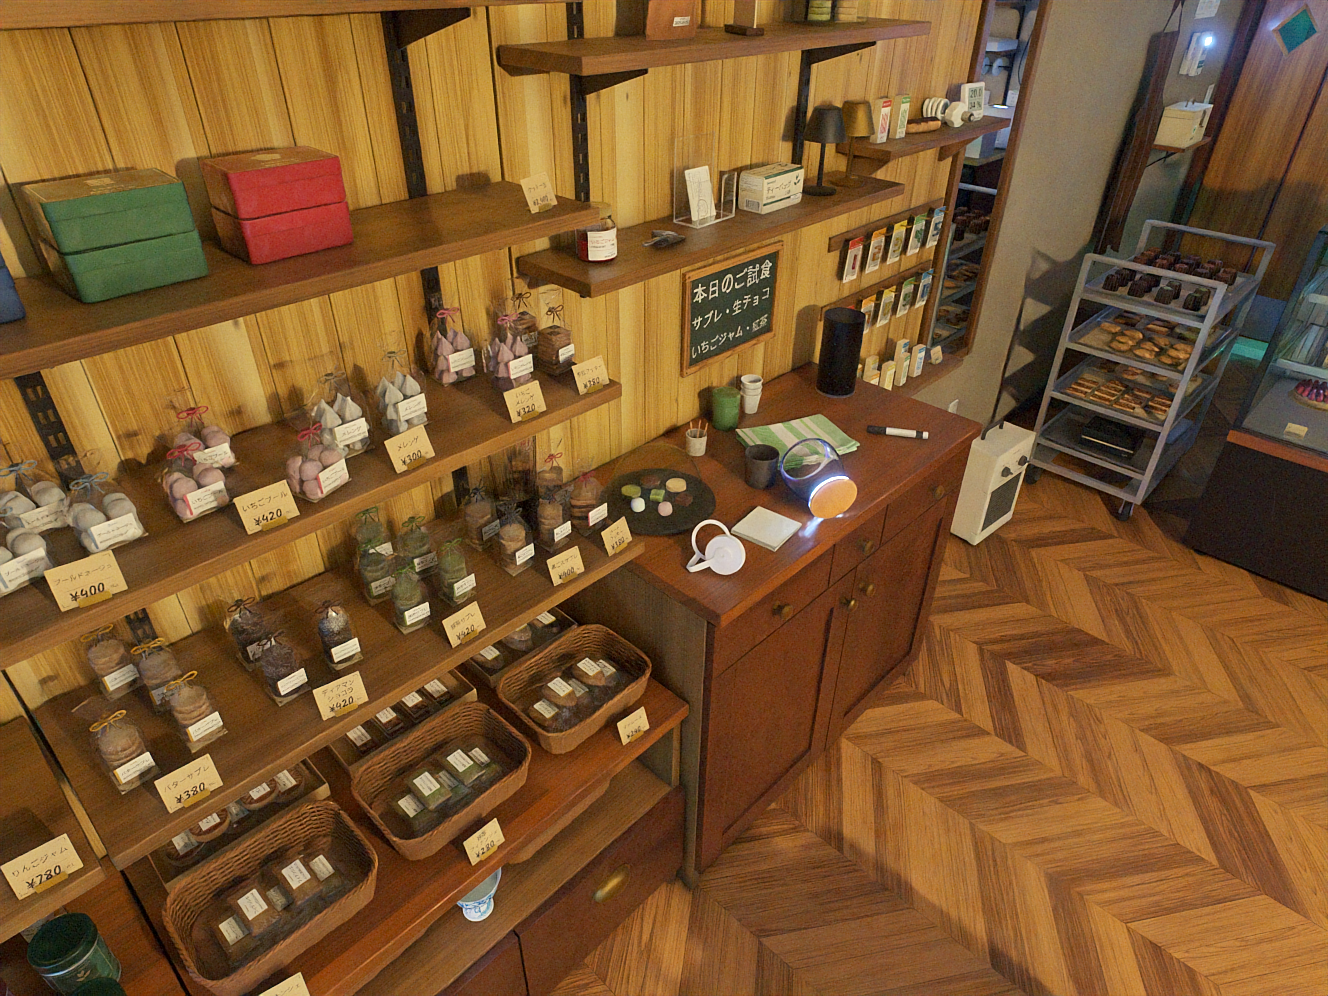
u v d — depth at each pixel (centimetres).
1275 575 280.5
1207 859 199.9
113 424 108.4
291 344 121.3
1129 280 301.4
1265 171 413.3
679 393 192.3
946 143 206.6
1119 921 187.0
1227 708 239.6
